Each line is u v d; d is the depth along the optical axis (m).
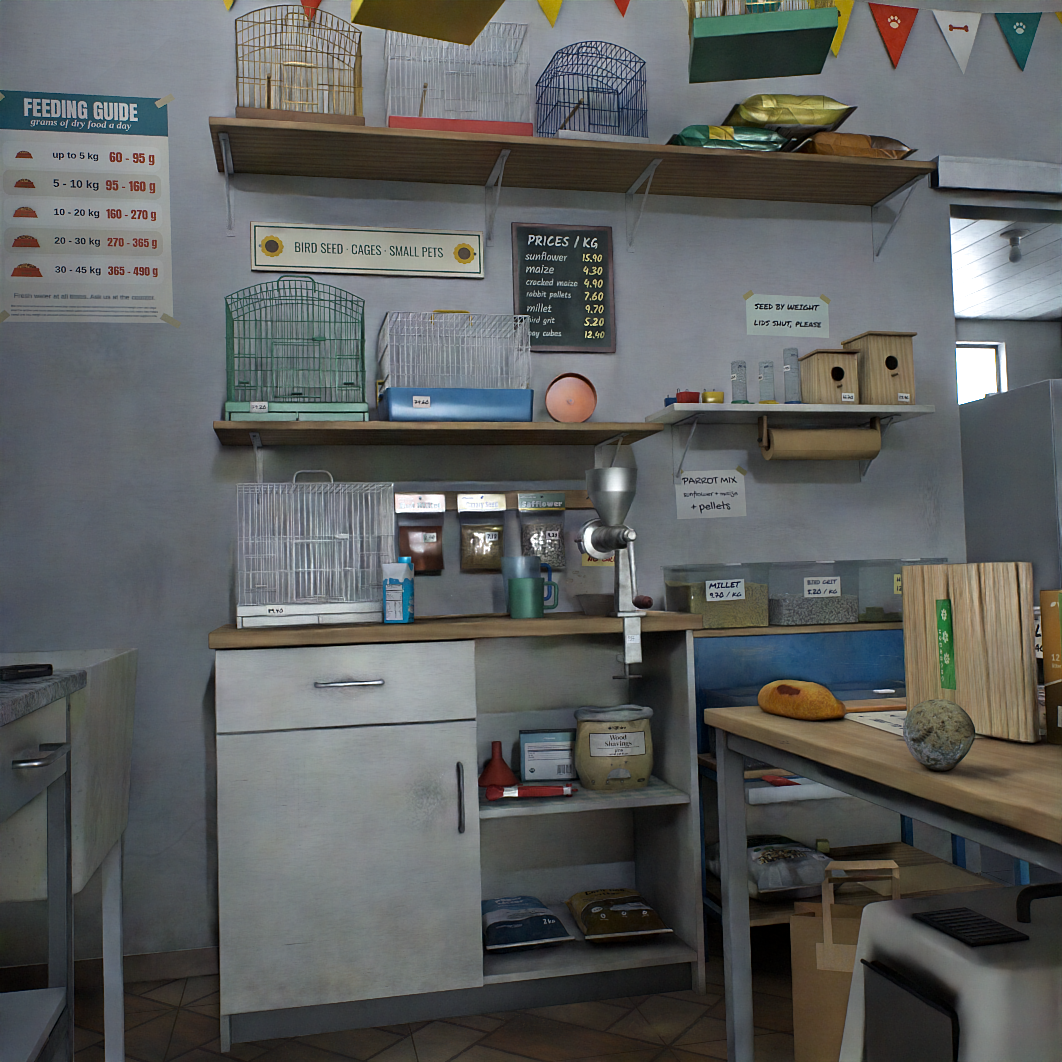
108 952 2.016
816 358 2.933
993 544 4.321
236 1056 2.215
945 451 3.210
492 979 2.362
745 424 3.076
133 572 2.699
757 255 3.112
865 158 2.867
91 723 1.627
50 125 2.710
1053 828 0.821
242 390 2.780
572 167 2.830
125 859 2.661
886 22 3.222
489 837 2.837
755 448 3.079
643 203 2.906
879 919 1.378
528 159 2.768
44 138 2.705
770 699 1.433
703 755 2.665
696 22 2.324
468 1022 2.352
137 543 2.705
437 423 2.582
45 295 2.687
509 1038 2.264
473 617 2.610
